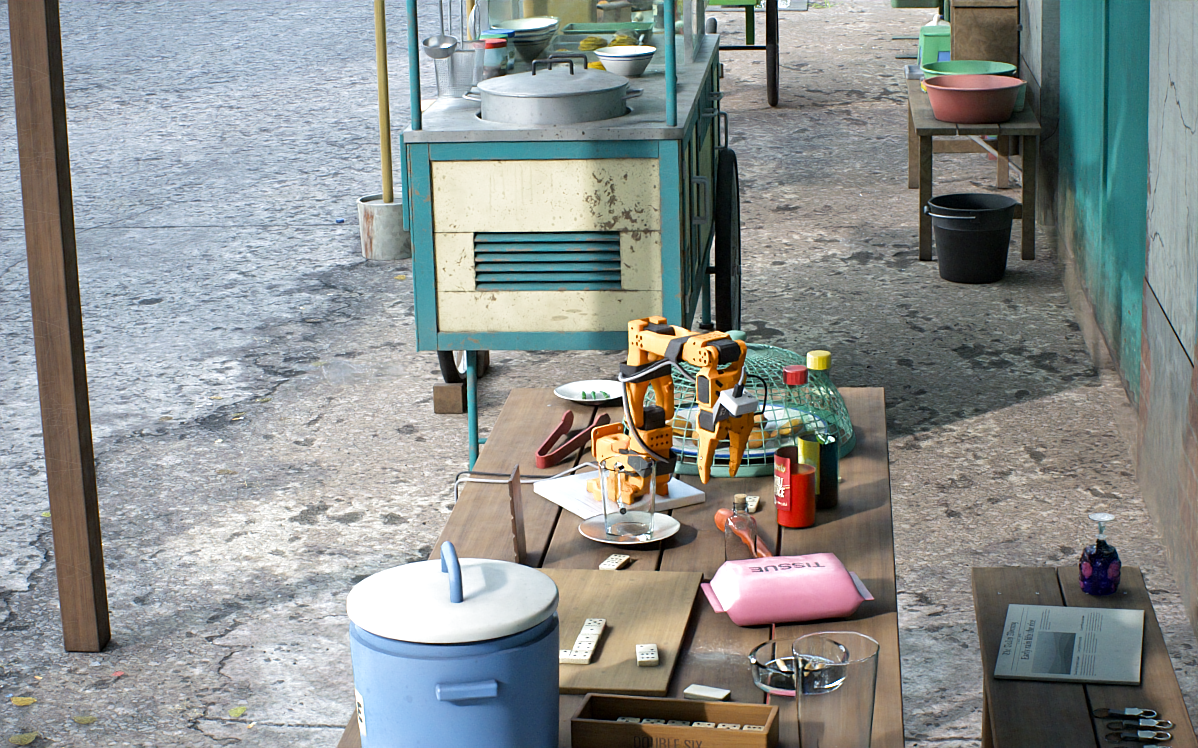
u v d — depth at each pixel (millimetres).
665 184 5447
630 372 3140
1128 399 6326
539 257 5533
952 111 7941
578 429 3598
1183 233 4897
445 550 2367
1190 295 4803
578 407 3715
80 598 4742
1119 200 6648
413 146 5482
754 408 2969
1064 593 3708
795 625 2791
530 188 5488
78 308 4640
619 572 2958
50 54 4453
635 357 3140
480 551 3076
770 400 3368
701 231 6302
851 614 2819
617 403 3731
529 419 3658
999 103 7914
